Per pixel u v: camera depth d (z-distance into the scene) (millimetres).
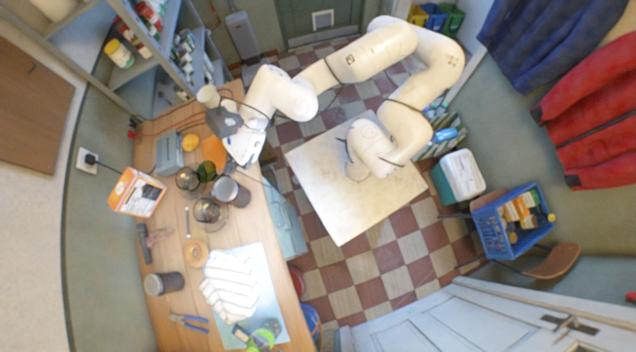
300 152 878
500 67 864
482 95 1145
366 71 404
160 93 1024
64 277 339
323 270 1450
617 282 400
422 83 458
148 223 691
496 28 749
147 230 683
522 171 1012
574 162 613
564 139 637
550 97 619
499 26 735
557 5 450
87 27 529
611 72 366
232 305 536
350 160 681
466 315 870
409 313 1200
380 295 1384
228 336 574
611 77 380
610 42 349
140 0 614
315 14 1746
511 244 982
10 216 248
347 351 950
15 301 211
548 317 506
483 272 1233
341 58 408
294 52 2059
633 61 301
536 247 989
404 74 1935
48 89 372
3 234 226
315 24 1861
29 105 314
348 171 781
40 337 229
